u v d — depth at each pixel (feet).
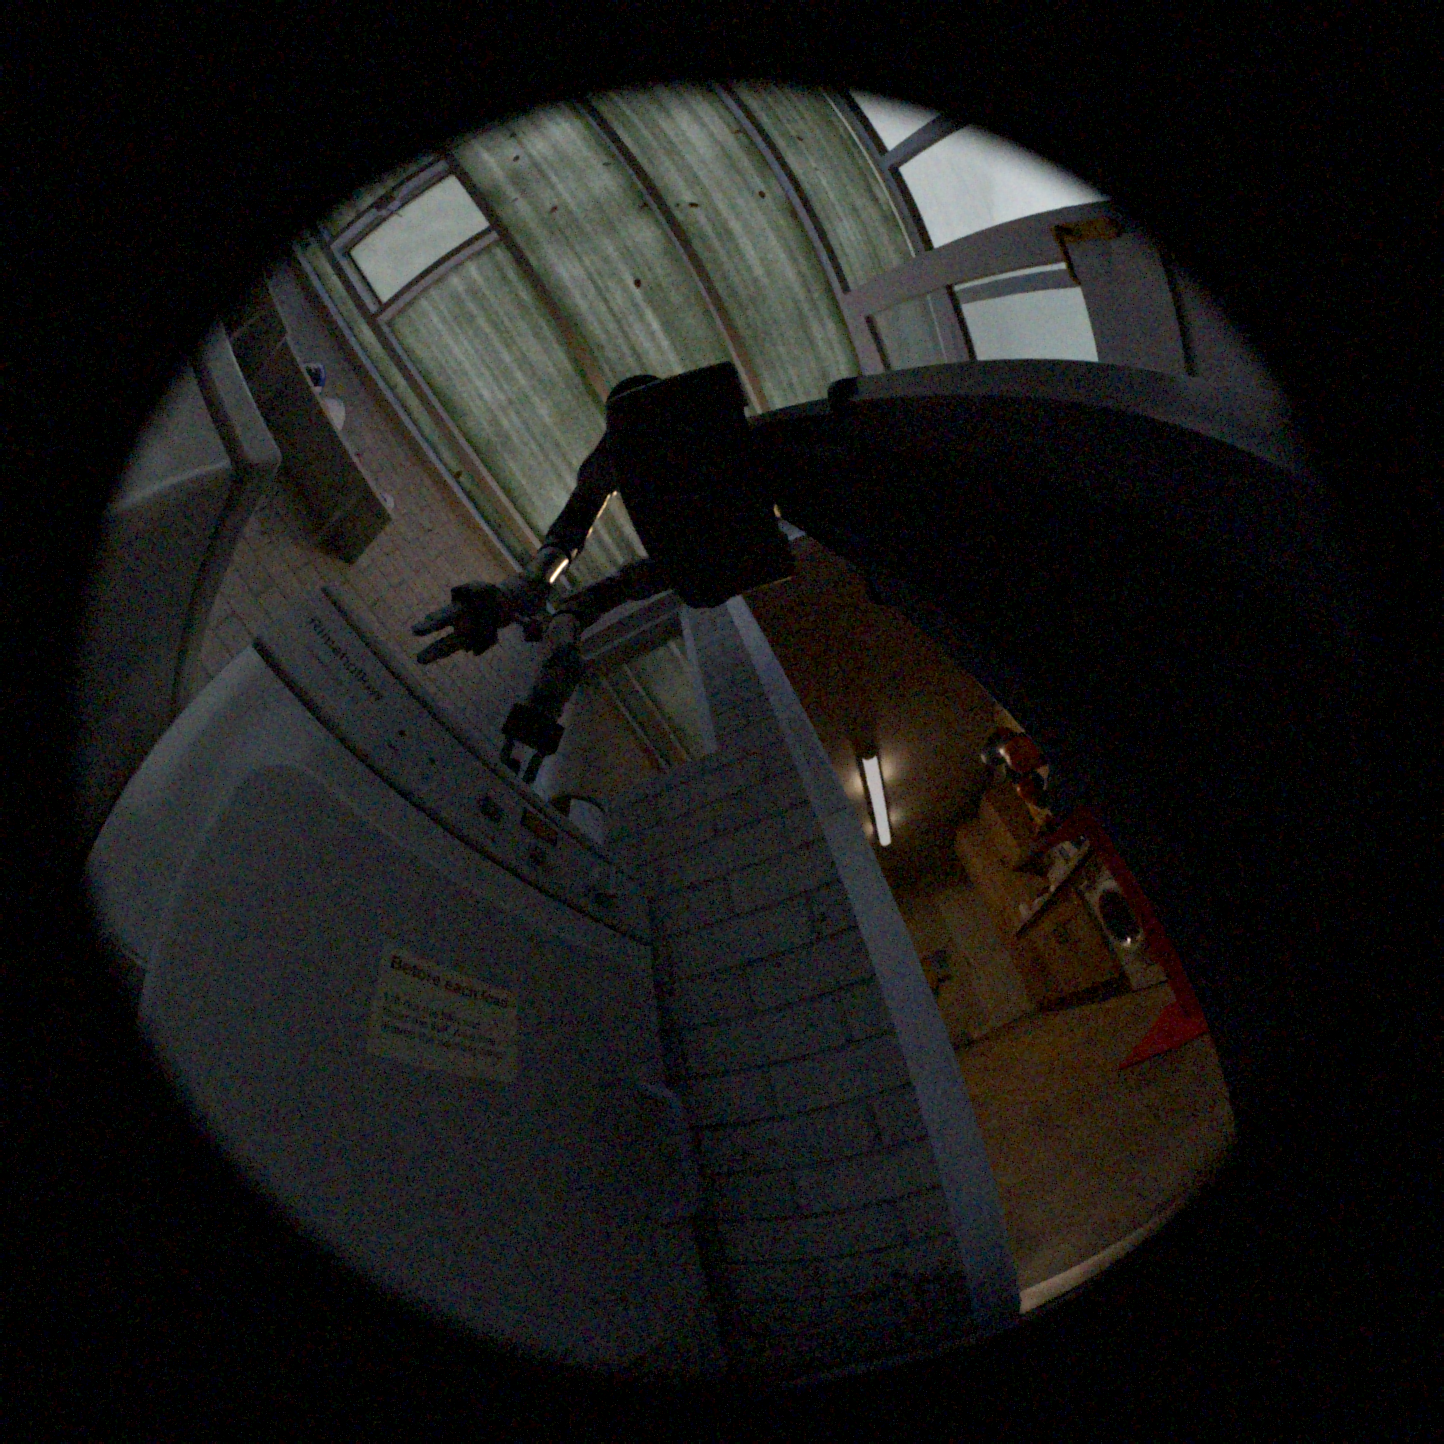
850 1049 1.180
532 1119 0.569
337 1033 0.324
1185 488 0.165
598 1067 0.874
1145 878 0.383
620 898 1.682
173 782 0.213
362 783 0.728
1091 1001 4.933
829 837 1.881
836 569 5.164
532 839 1.312
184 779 0.242
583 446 4.467
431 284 1.728
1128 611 0.339
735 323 3.451
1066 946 5.786
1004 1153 1.496
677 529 2.061
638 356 3.634
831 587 6.445
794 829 1.995
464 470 4.141
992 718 9.580
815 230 2.108
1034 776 5.669
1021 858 9.473
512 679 4.618
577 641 2.251
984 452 0.478
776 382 4.235
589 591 2.676
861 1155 0.842
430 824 0.910
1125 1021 2.601
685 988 1.624
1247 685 0.166
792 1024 1.342
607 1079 0.869
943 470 0.615
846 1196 0.724
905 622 7.131
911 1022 1.157
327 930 0.421
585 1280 0.245
